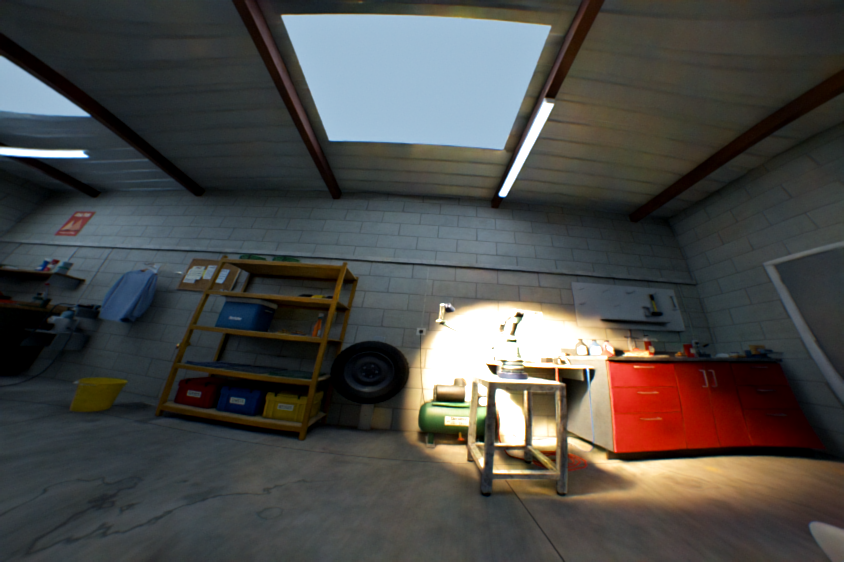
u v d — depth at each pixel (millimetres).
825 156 1545
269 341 2206
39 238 2684
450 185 2801
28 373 1961
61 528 585
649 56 1275
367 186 2901
